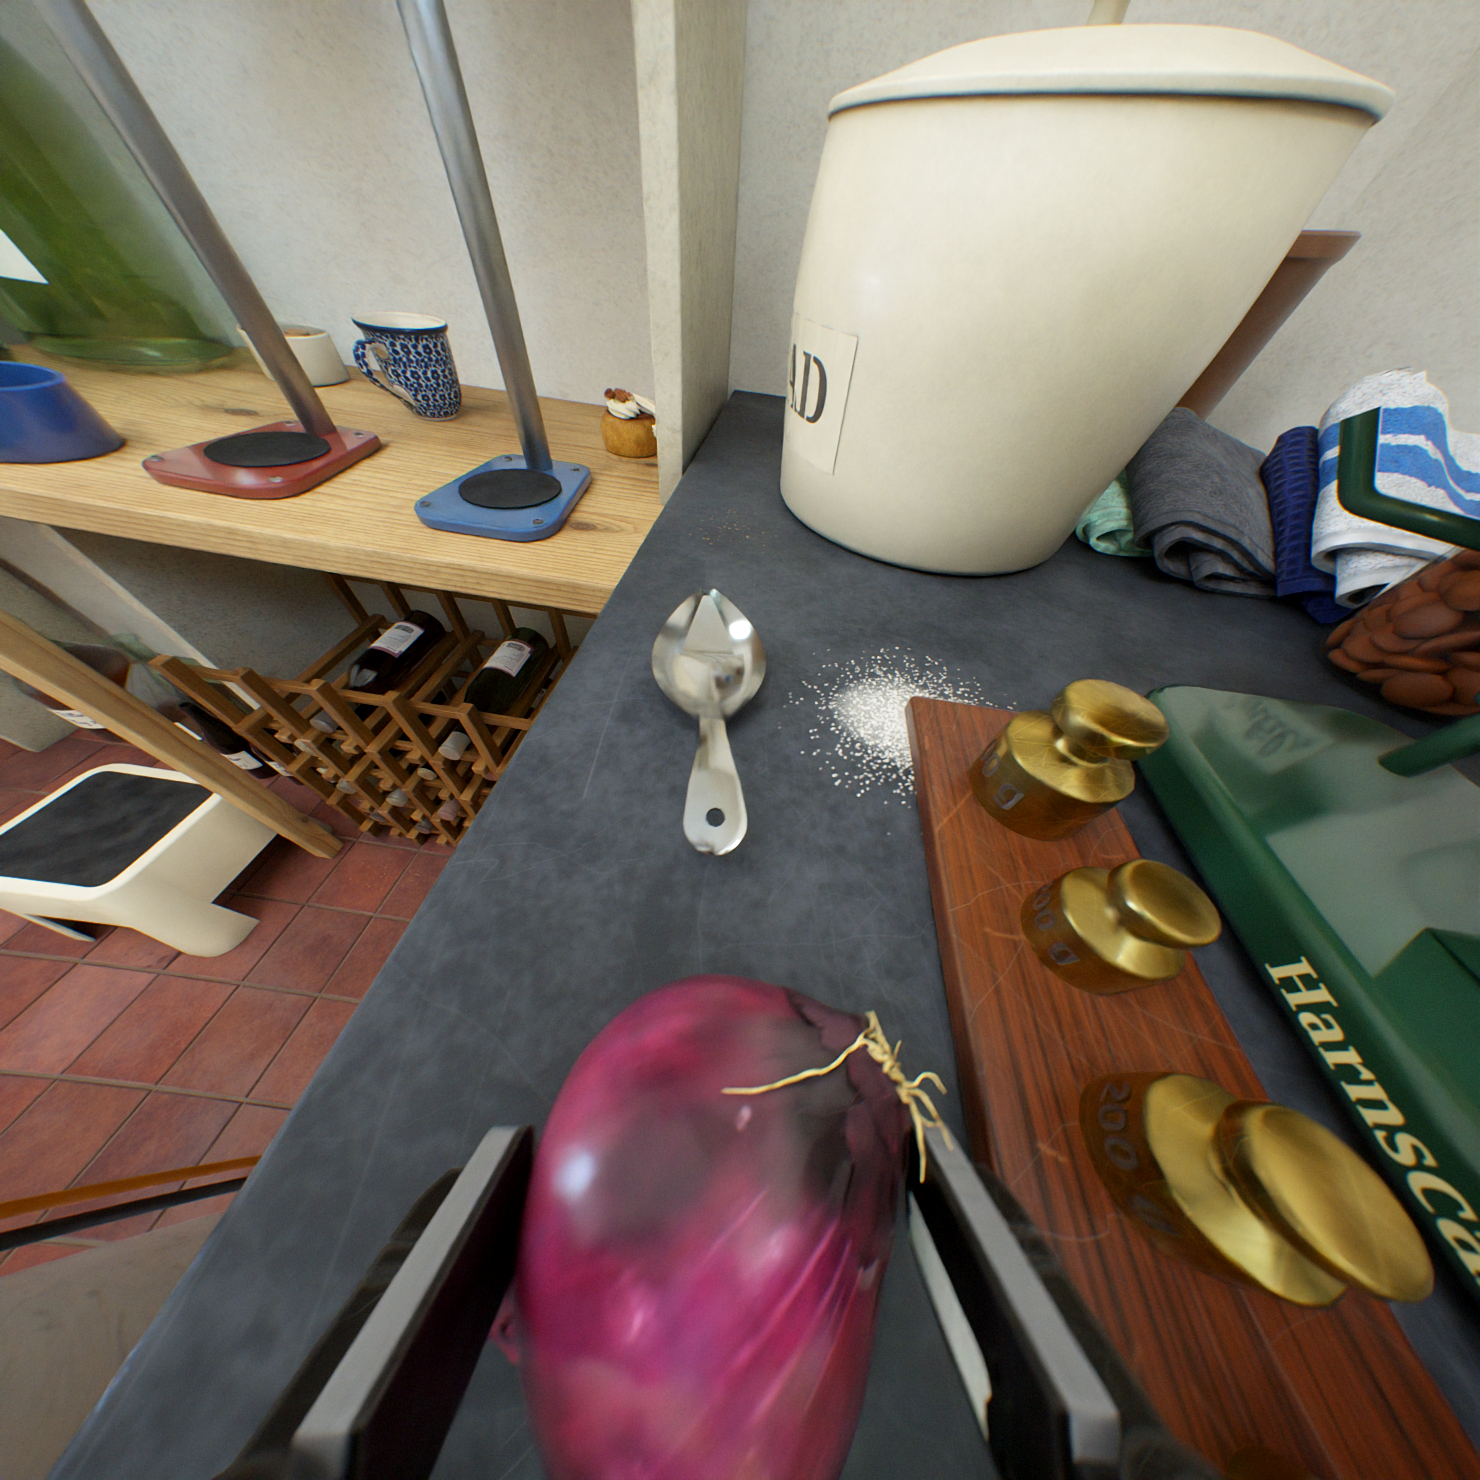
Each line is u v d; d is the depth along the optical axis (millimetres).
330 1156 109
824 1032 81
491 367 634
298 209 551
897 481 273
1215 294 206
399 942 139
